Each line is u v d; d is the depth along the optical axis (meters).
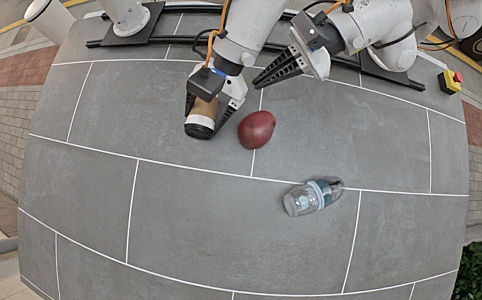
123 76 0.468
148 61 0.475
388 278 0.362
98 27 0.511
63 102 0.459
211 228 0.398
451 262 0.353
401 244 0.379
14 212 0.899
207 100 0.264
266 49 0.468
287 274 0.376
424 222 0.386
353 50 0.244
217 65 0.296
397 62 0.247
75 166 0.423
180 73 0.466
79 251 0.379
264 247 0.389
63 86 0.470
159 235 0.394
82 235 0.388
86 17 0.531
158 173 0.420
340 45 0.248
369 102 0.450
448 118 0.443
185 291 0.369
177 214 0.403
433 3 0.204
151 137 0.435
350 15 0.216
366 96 0.453
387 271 0.366
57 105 0.458
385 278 0.363
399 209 0.397
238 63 0.277
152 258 0.383
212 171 0.421
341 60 0.450
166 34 0.492
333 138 0.432
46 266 0.363
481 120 1.206
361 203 0.403
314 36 0.200
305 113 0.444
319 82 0.459
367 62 0.444
